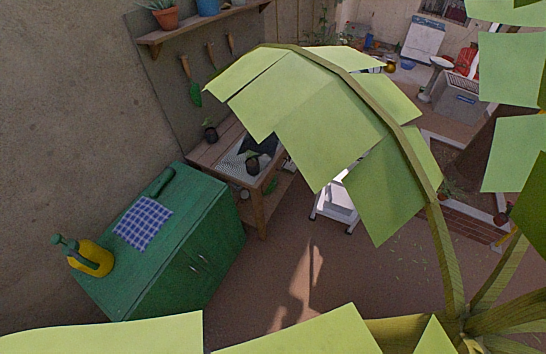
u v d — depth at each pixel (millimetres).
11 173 509
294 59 485
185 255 946
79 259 626
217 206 1068
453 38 3878
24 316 633
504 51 291
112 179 906
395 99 458
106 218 936
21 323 629
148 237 909
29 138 534
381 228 383
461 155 1736
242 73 545
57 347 87
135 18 687
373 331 768
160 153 1127
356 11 4389
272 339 136
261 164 1229
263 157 1264
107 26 633
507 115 1241
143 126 966
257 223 1525
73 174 725
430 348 157
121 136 877
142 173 1060
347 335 160
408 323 586
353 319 178
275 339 137
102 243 881
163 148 1135
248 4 1062
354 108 403
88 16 557
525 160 301
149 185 1098
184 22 838
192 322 135
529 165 299
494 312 285
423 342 157
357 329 169
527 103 281
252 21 1339
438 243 387
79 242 685
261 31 1480
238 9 1006
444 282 409
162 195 1057
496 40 294
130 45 749
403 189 382
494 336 342
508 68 290
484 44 302
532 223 215
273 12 1569
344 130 397
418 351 141
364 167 385
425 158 431
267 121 446
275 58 511
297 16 1832
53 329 94
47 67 513
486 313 313
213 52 1149
